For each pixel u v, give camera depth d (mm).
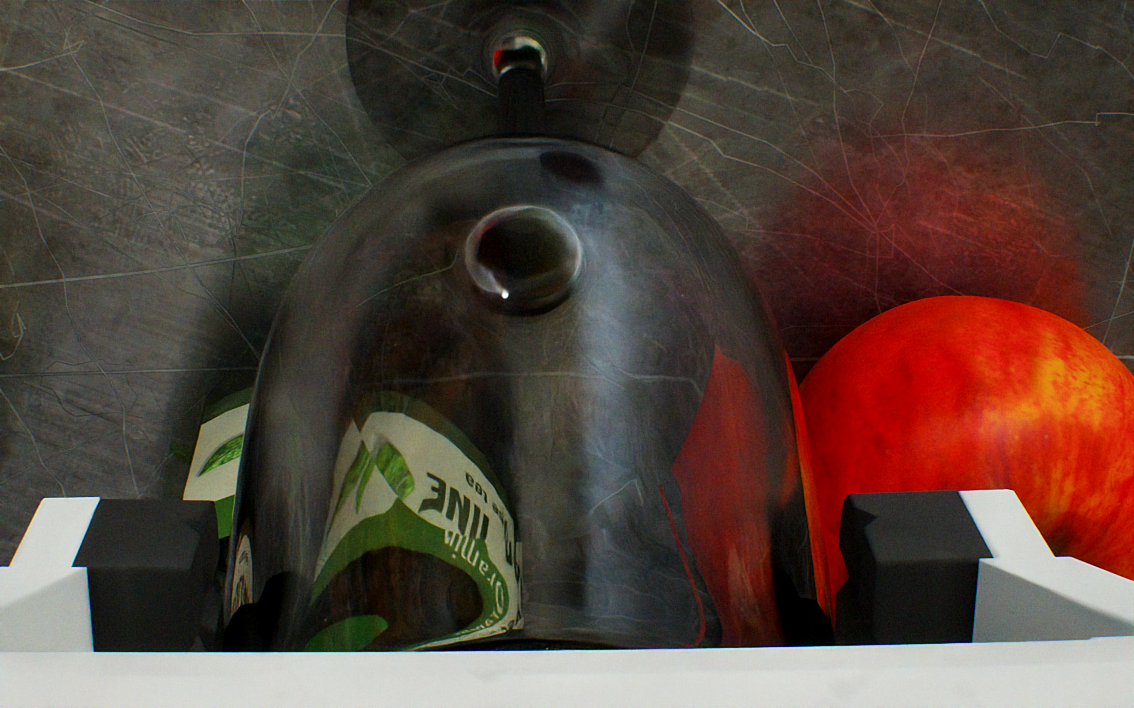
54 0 354
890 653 133
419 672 129
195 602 168
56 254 375
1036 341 344
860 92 364
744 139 368
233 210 372
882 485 333
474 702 125
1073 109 366
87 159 367
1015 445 329
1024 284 381
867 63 362
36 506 398
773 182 371
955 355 340
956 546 169
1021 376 336
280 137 366
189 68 360
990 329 345
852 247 377
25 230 372
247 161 368
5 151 366
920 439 332
